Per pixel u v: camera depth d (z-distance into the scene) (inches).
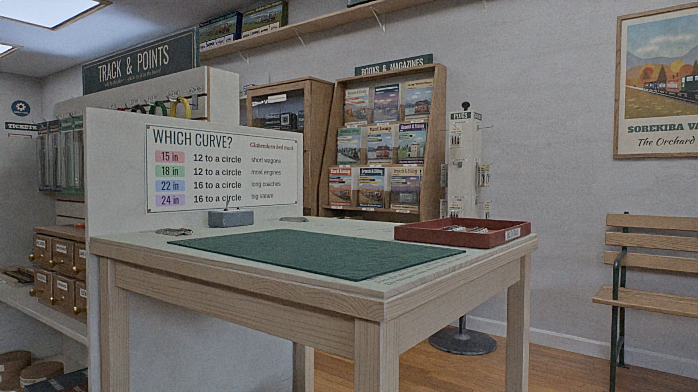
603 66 95.61
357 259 31.48
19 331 80.69
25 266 81.02
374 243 39.26
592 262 97.98
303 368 66.90
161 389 51.09
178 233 44.65
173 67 64.32
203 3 161.85
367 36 132.18
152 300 49.91
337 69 139.36
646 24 90.59
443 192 117.30
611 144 95.14
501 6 108.27
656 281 91.04
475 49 112.48
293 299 27.26
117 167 46.38
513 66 106.97
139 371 48.92
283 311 29.51
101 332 44.42
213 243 38.73
